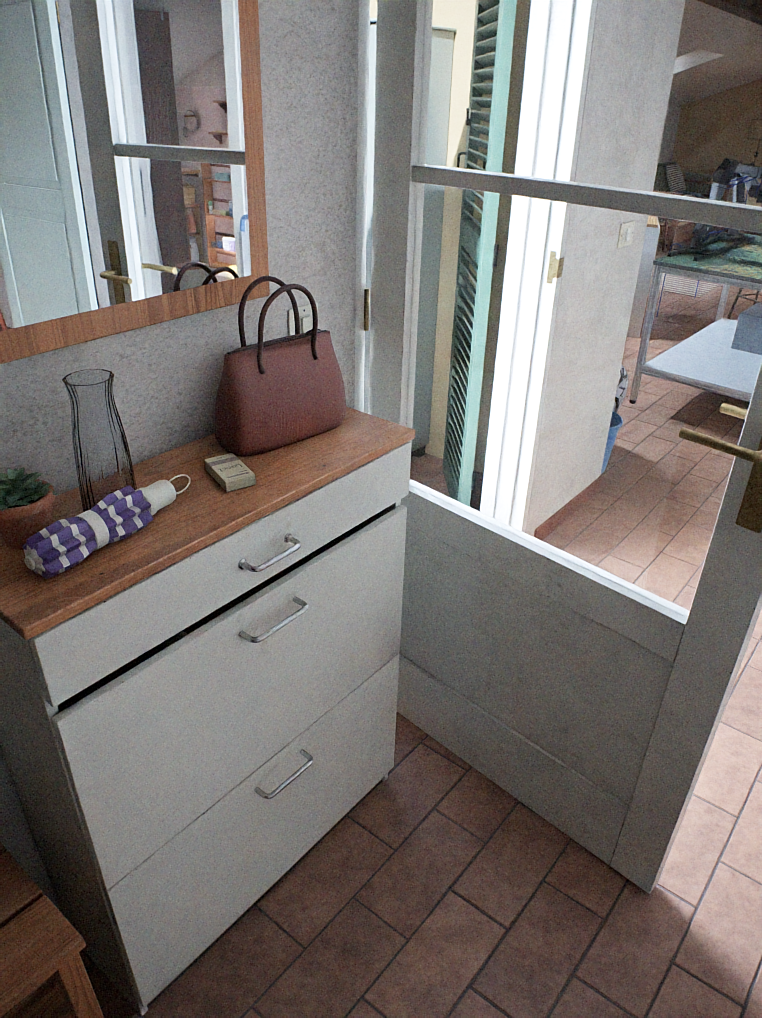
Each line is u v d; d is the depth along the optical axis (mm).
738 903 1561
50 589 909
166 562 983
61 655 899
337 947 1470
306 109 1259
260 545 1127
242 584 1125
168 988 1389
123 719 1022
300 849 1570
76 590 909
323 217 1380
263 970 1425
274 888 1580
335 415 1332
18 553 976
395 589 1510
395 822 1735
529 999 1386
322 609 1324
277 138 1233
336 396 1314
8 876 1096
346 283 1494
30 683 931
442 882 1602
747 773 1876
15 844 1296
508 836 1707
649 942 1487
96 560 967
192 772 1185
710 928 1512
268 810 1411
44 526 984
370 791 1814
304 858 1646
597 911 1546
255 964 1435
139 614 979
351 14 1262
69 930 1028
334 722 1498
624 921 1527
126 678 1006
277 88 1196
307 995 1386
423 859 1651
